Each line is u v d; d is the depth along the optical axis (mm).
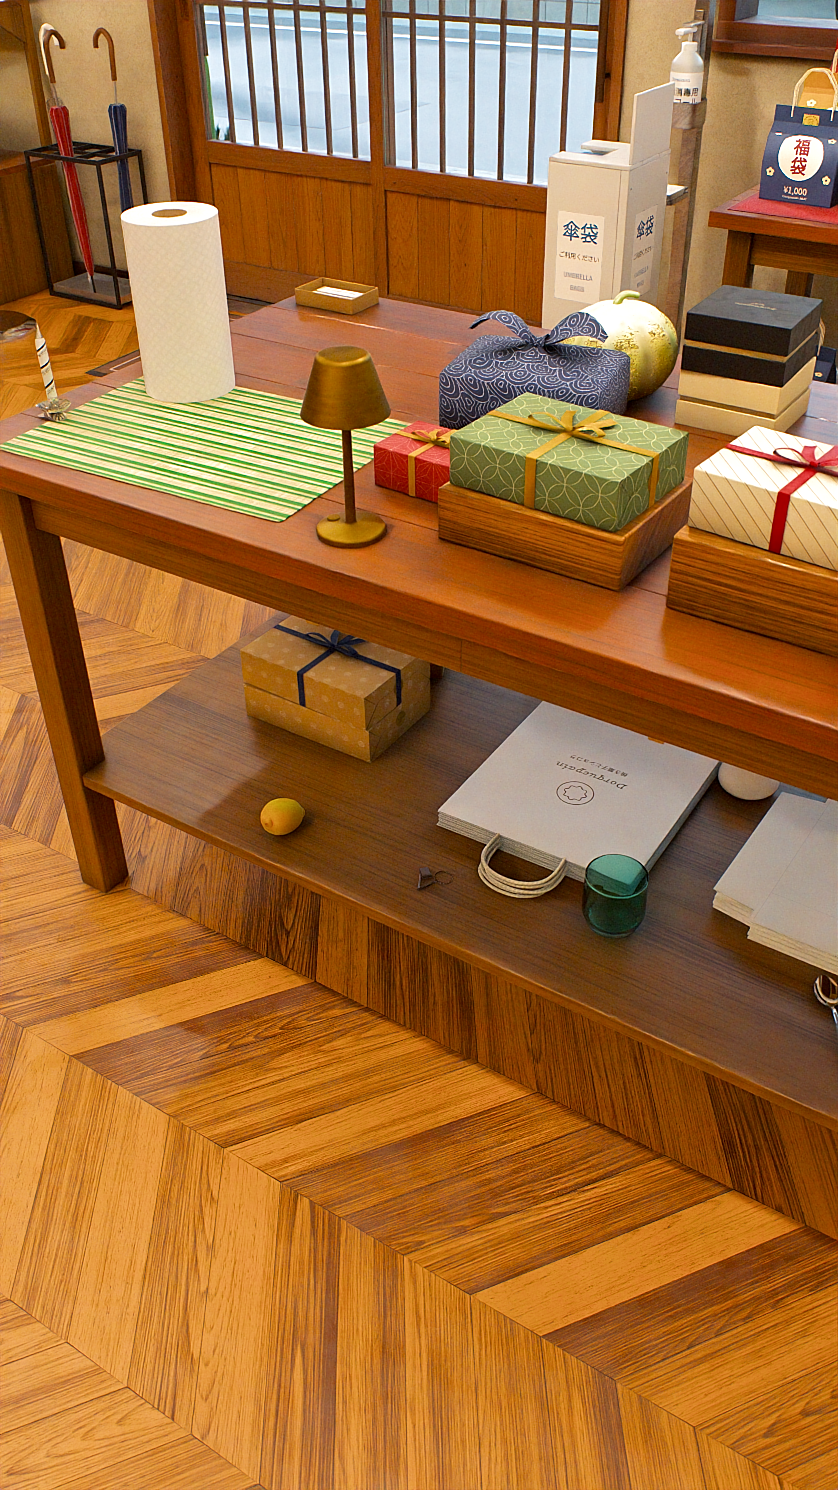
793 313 1521
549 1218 1542
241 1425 1345
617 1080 1711
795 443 1214
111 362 4021
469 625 1244
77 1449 1325
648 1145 1626
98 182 4218
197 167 4356
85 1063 1745
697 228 3421
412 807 1812
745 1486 1287
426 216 3927
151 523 1433
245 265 4461
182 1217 1549
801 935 1553
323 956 1905
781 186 2774
